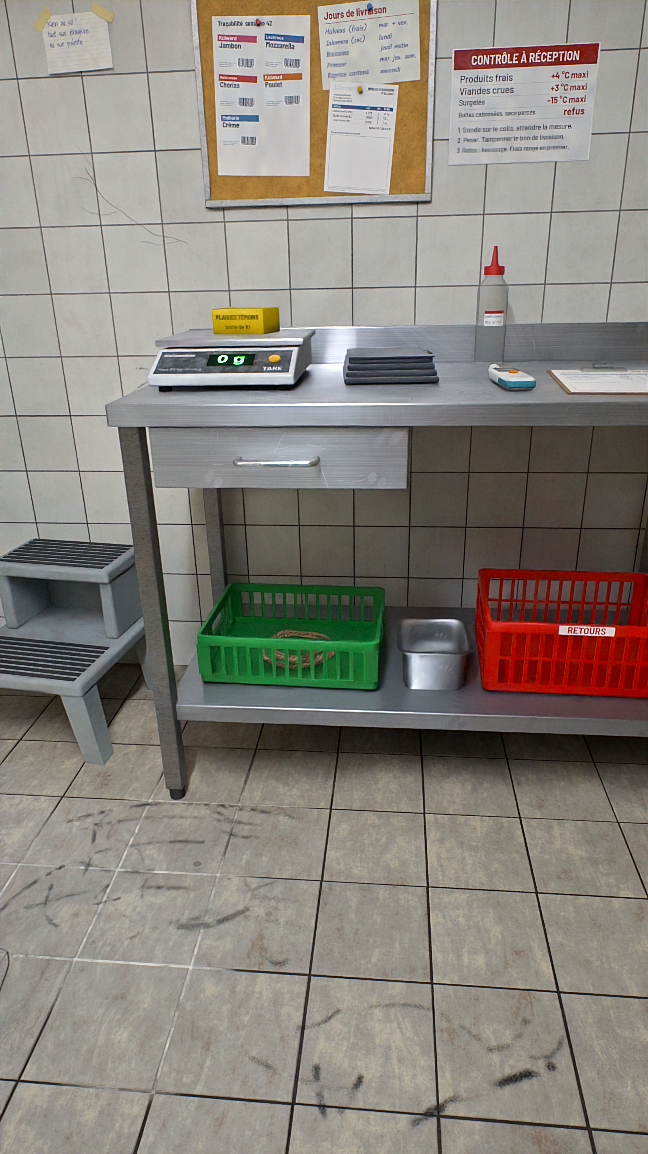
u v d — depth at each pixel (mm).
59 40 1577
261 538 1993
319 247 1694
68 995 1182
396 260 1690
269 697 1558
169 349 1437
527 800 1593
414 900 1346
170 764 1577
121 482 1967
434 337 1716
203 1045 1100
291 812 1573
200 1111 1013
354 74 1547
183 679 1636
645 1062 1063
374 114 1572
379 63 1535
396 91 1551
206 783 1669
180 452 1296
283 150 1615
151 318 1791
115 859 1456
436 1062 1072
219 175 1646
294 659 1665
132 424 1268
